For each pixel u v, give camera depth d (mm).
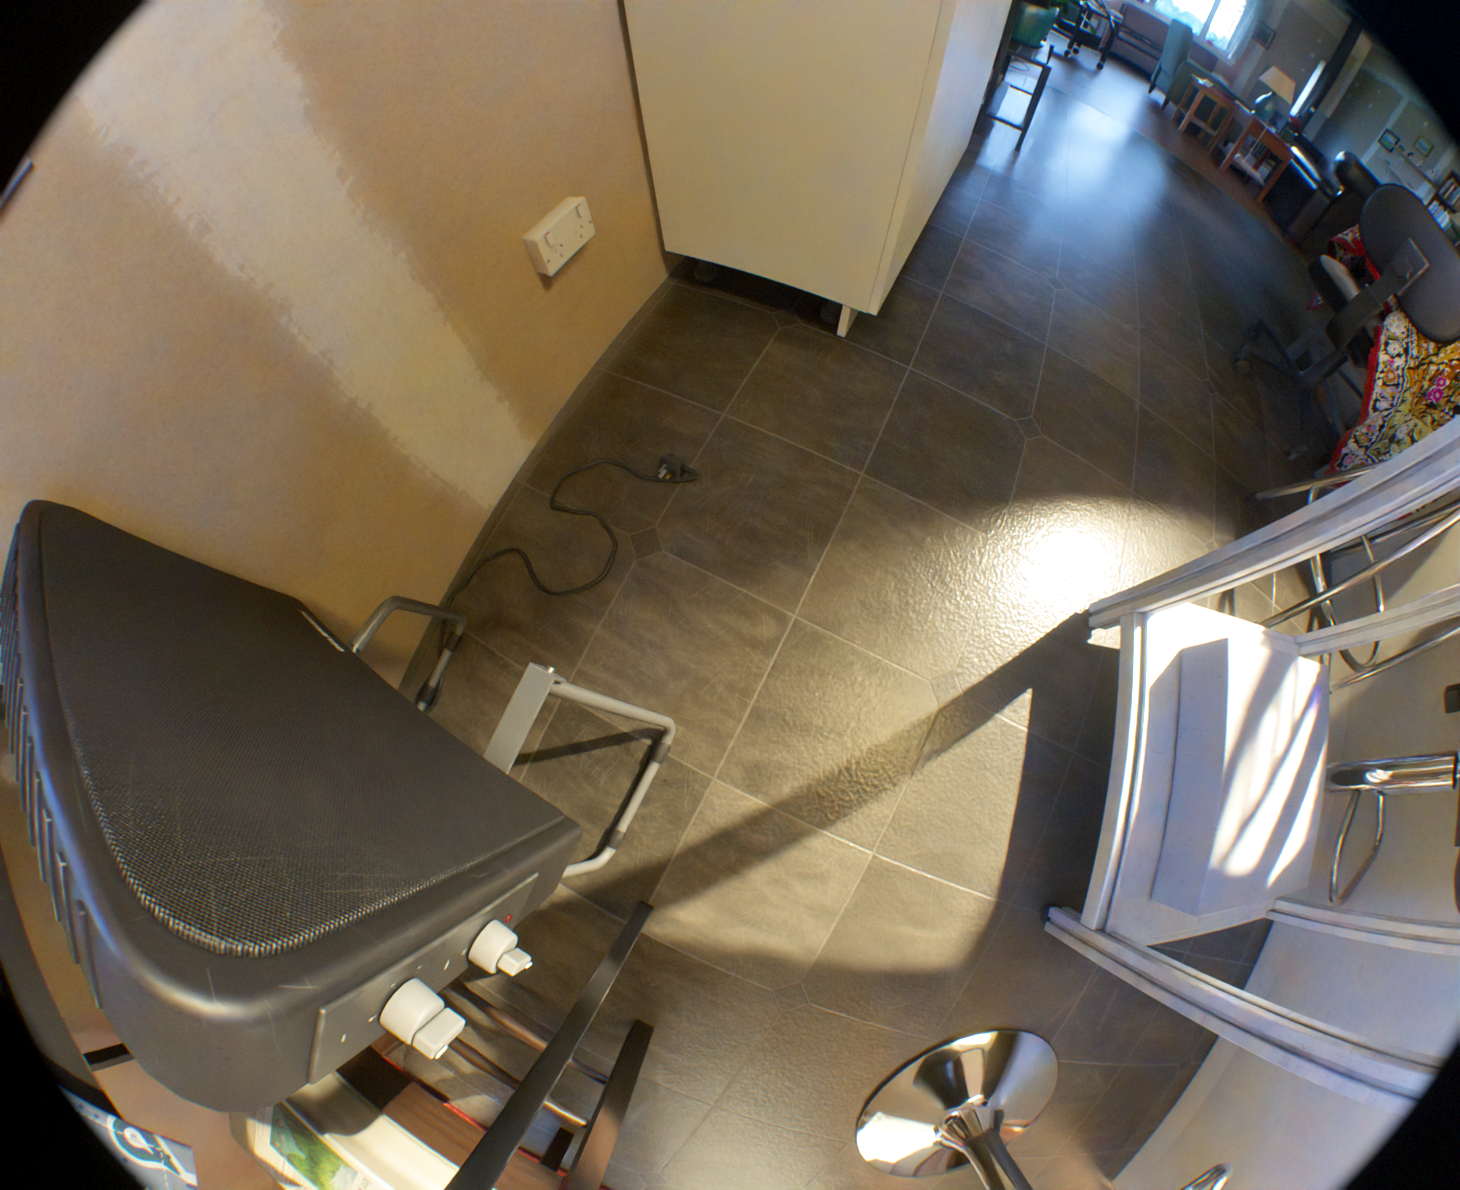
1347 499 225
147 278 133
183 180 112
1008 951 592
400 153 295
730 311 885
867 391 832
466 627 735
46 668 54
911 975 591
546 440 817
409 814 207
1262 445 827
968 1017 564
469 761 330
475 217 439
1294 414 866
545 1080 229
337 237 297
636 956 608
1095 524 767
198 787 102
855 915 621
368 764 224
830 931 616
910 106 395
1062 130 1236
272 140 165
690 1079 547
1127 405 837
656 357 858
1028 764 669
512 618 738
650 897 632
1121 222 1042
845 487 784
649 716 593
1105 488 785
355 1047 95
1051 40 1984
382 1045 464
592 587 749
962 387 837
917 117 407
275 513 383
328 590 501
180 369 209
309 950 91
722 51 398
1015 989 572
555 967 599
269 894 93
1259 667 447
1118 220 1044
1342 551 645
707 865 645
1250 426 841
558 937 613
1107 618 649
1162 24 1422
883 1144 480
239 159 149
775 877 639
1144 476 793
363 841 160
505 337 612
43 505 86
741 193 638
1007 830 645
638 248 773
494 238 487
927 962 596
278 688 217
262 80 110
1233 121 1088
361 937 114
